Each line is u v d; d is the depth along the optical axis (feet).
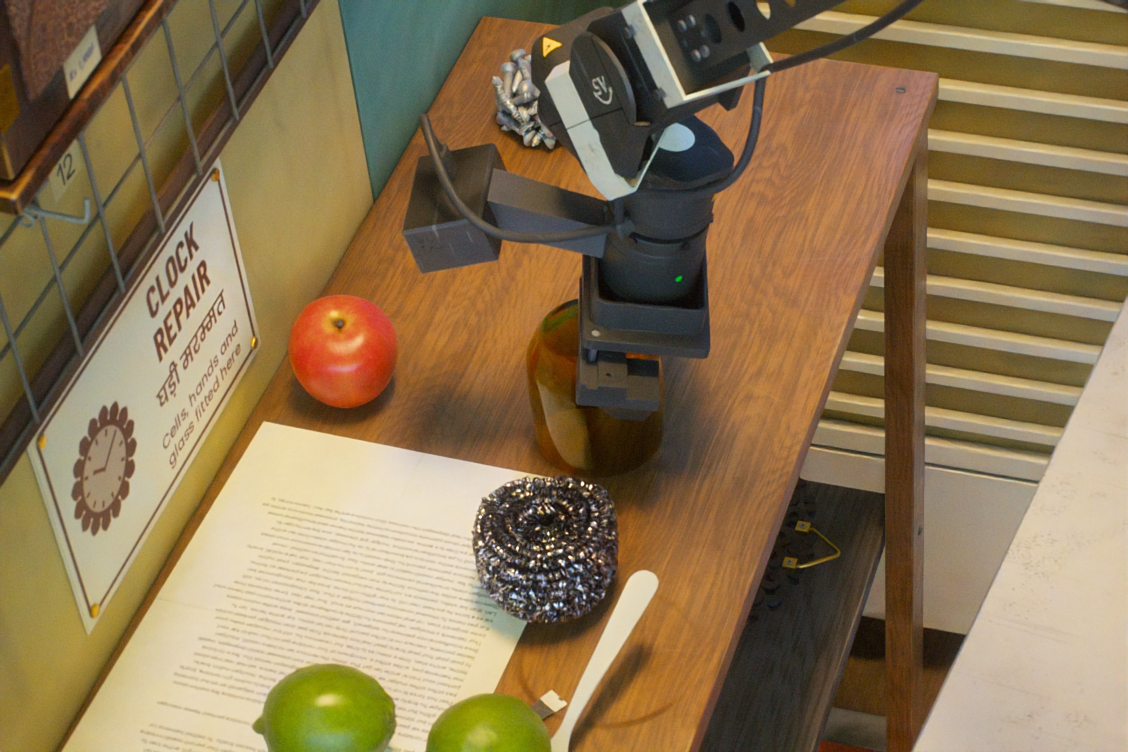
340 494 5.056
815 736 6.293
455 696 4.670
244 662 4.766
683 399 5.175
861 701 8.118
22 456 4.373
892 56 6.592
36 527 4.460
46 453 4.439
